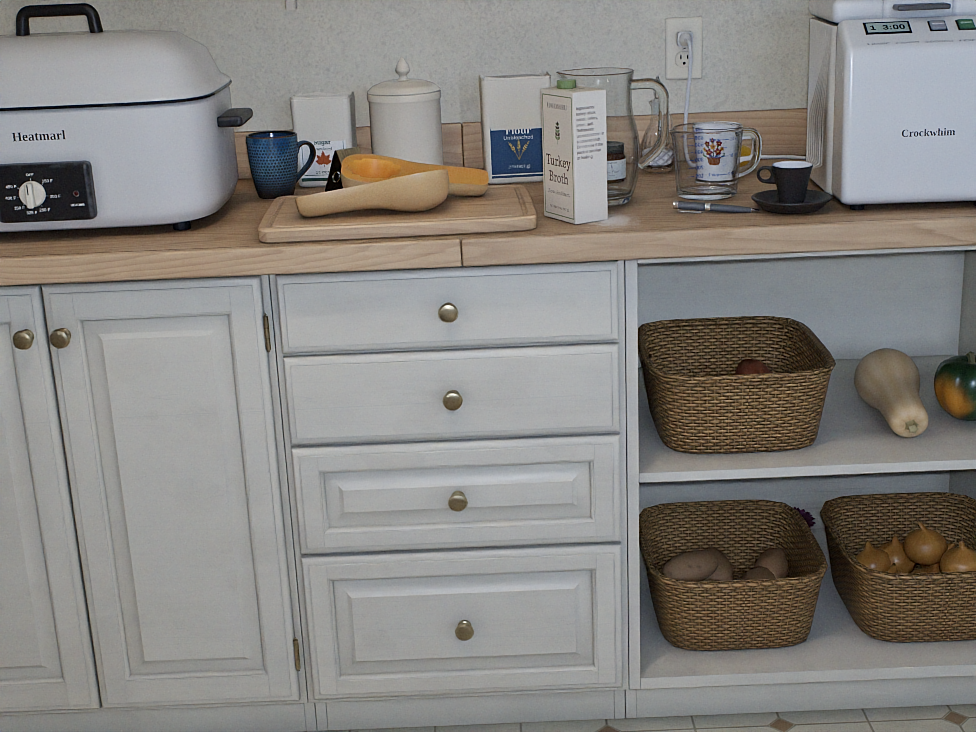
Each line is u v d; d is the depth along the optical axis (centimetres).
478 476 221.1
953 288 273.1
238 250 204.5
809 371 223.7
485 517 223.5
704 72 260.3
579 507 222.9
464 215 210.6
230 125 221.6
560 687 232.5
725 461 227.3
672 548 268.4
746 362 242.3
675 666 237.4
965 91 205.7
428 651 229.9
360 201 211.1
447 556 224.8
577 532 223.4
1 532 222.4
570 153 208.5
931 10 210.7
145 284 210.3
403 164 225.9
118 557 225.0
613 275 210.6
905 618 238.8
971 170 208.5
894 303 273.9
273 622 227.8
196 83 215.2
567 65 259.6
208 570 224.9
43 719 243.3
